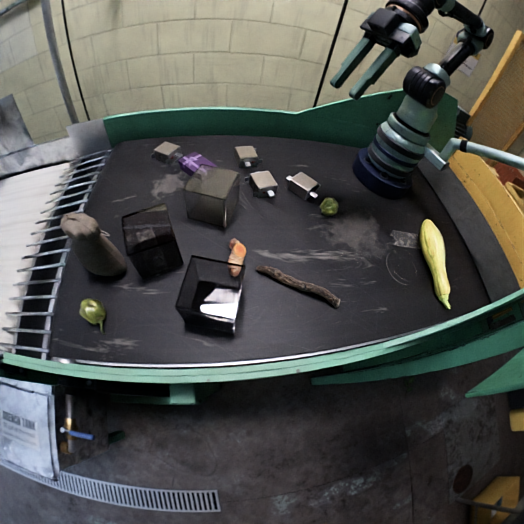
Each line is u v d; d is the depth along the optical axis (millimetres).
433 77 304
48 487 516
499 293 451
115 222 404
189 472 827
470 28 203
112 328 308
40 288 393
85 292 326
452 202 610
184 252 396
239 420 1019
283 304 376
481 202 617
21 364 181
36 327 359
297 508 780
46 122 984
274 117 581
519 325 224
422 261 475
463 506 686
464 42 248
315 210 495
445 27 728
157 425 928
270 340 344
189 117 541
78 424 513
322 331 362
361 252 457
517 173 1659
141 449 839
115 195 438
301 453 960
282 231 451
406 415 1106
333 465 932
